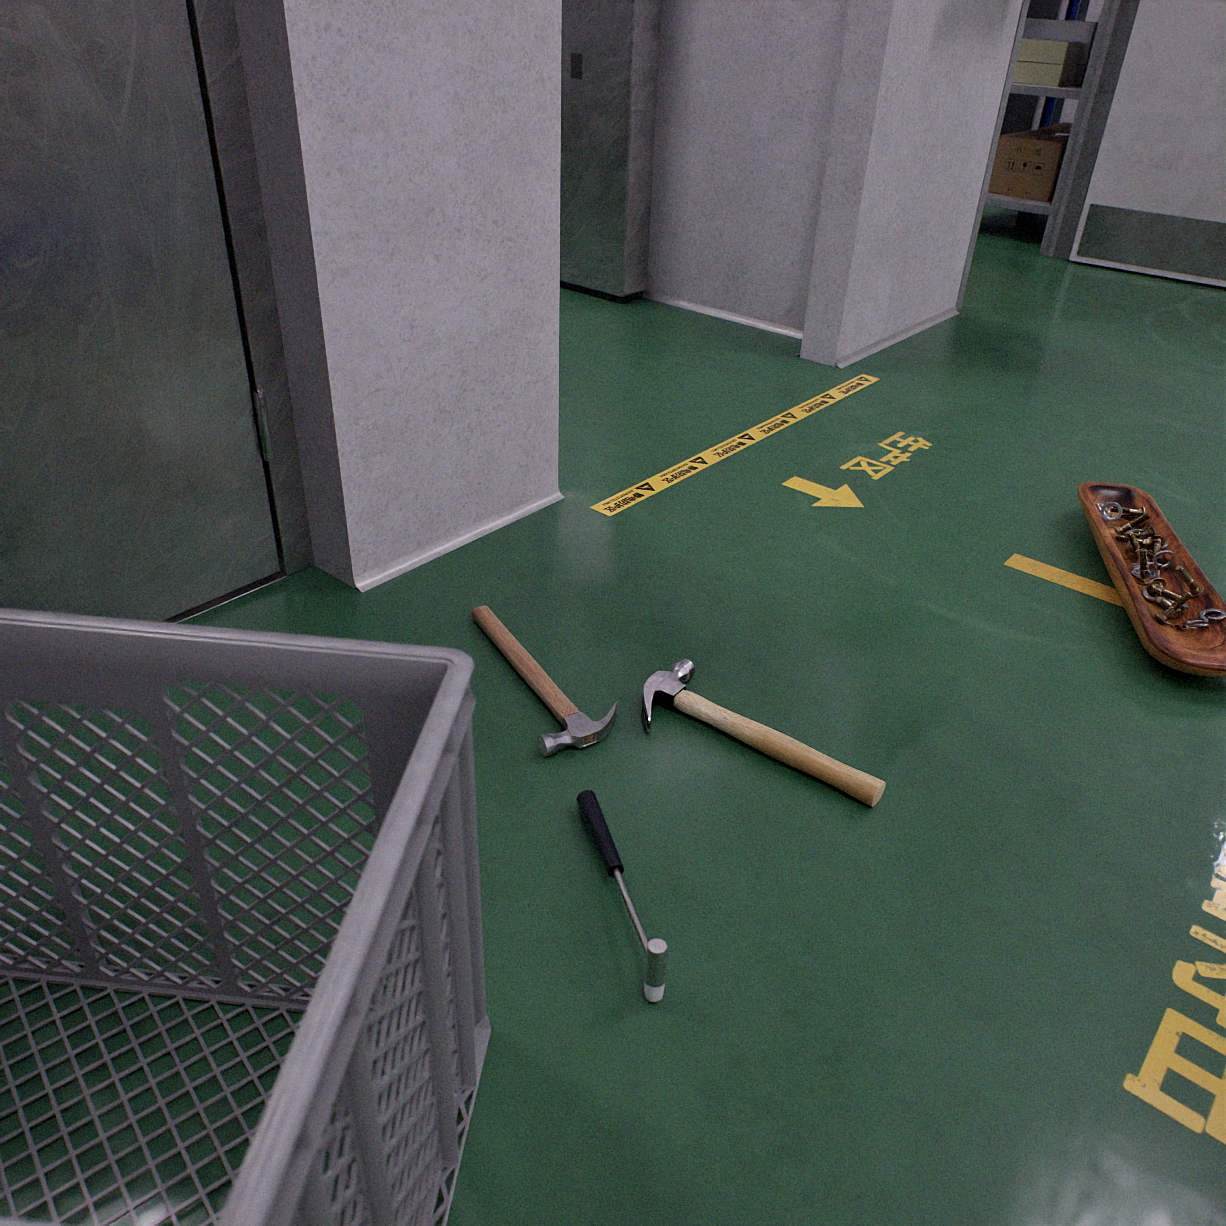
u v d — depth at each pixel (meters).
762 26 2.388
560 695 1.262
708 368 2.407
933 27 2.202
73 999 0.894
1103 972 0.960
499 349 1.546
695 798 1.143
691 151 2.645
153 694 0.711
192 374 1.280
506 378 1.582
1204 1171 0.801
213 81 1.165
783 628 1.451
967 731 1.265
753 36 2.412
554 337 1.632
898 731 1.260
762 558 1.624
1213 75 3.037
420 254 1.363
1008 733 1.264
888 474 1.923
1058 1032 0.903
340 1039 0.464
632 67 2.518
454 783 0.651
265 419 1.370
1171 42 3.067
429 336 1.429
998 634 1.458
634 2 2.442
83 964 0.917
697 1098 0.837
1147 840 1.113
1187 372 2.516
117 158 1.116
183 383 1.276
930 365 2.488
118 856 1.038
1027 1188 0.784
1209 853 1.099
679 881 1.037
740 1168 0.789
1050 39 3.619
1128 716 1.303
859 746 1.232
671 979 0.935
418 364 1.433
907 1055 0.878
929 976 0.949
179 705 1.251
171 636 0.684
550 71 1.418
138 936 0.865
